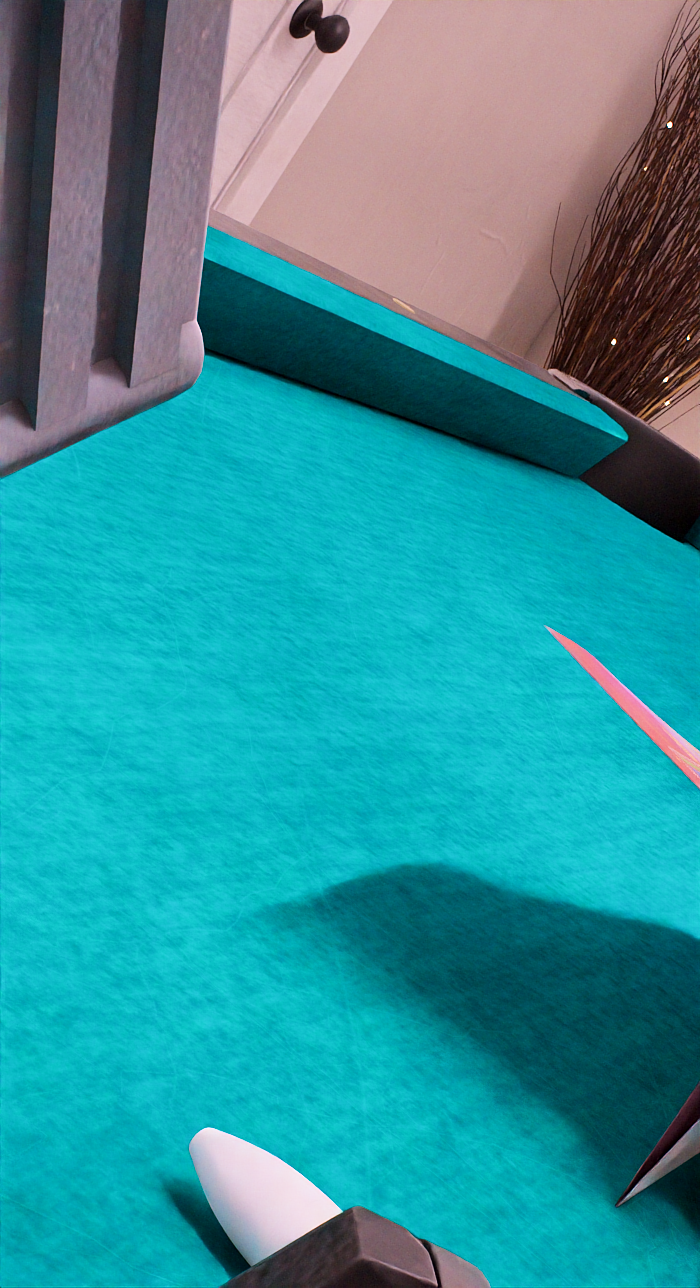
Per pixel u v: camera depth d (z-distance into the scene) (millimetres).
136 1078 275
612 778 614
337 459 846
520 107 3907
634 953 465
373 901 392
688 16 4239
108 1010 287
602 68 4077
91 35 73
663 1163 335
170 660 454
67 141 74
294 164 3409
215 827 377
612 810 577
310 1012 328
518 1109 343
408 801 466
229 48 3097
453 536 846
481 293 4269
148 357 84
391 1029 342
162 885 339
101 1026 282
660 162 4340
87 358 81
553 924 448
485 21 3612
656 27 4154
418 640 626
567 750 612
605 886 501
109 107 75
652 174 4422
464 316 4273
